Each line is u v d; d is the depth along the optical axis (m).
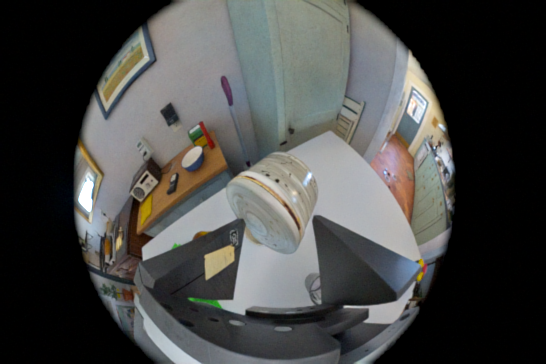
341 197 0.315
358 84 0.428
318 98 0.442
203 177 0.435
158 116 0.365
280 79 0.303
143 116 0.291
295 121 0.486
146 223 0.359
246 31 0.188
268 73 0.300
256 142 0.926
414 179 0.881
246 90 0.538
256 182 0.078
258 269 0.254
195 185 0.431
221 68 0.394
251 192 0.074
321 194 0.333
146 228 0.372
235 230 0.088
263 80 0.352
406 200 0.810
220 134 0.707
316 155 0.418
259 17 0.104
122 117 0.169
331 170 0.373
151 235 0.445
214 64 0.356
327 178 0.359
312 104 0.458
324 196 0.328
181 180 0.454
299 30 0.149
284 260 0.257
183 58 0.233
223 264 0.062
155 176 0.448
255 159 1.060
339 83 0.399
